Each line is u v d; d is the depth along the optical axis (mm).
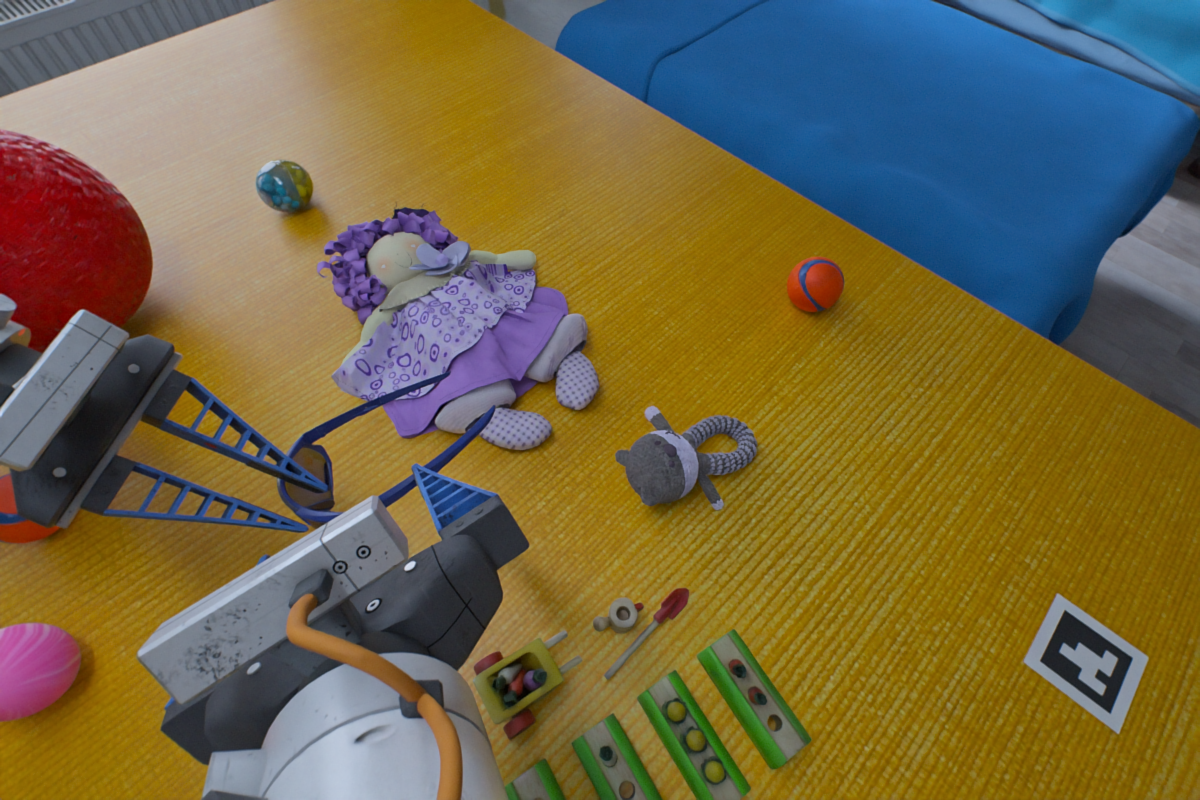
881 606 534
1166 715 495
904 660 510
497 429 583
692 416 631
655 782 458
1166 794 465
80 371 323
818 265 666
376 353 638
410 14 1043
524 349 606
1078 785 466
